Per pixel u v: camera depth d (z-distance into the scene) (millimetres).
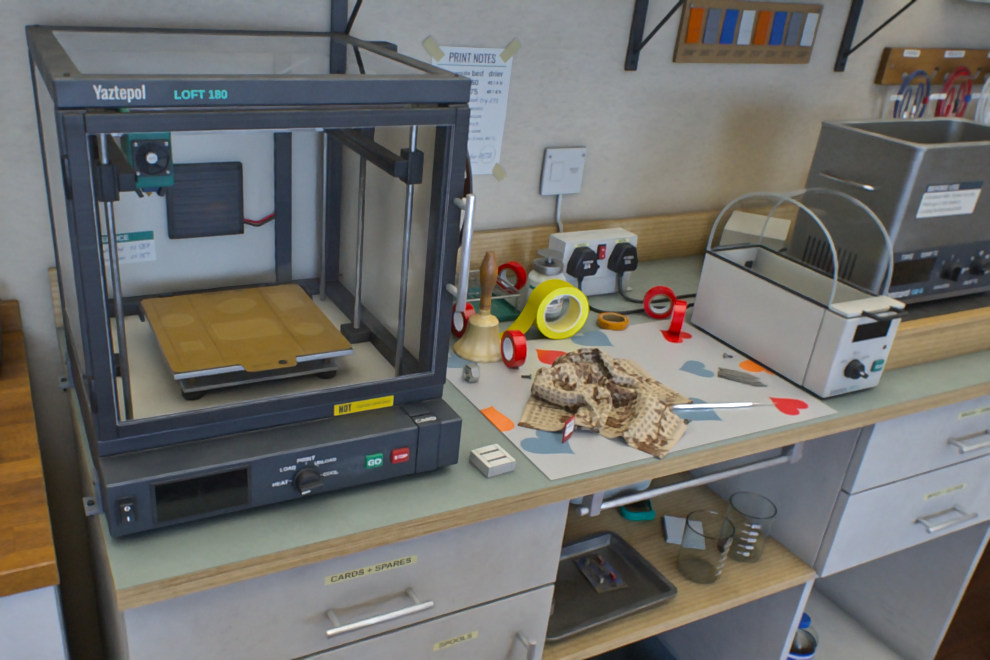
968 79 1862
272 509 905
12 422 1020
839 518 1355
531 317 1322
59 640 860
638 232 1676
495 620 1078
